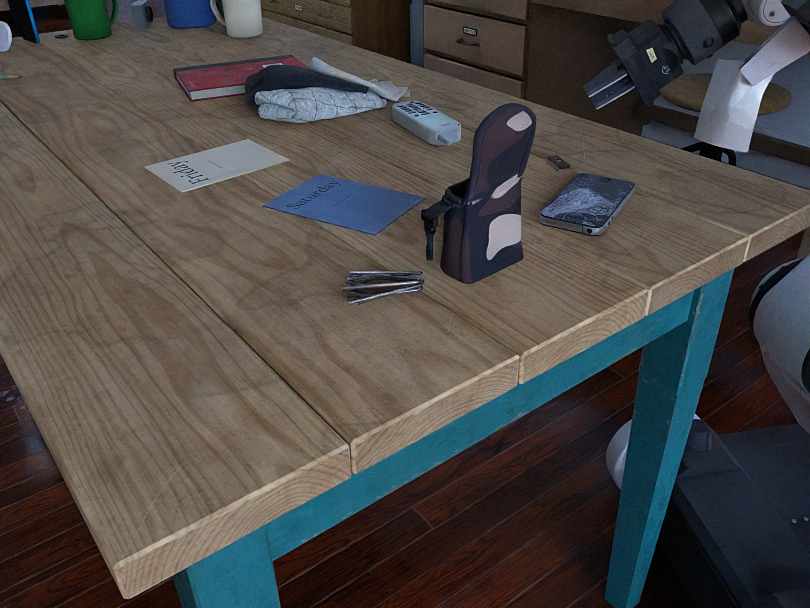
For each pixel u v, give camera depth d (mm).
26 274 688
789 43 660
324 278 673
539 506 1412
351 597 1248
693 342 897
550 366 600
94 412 518
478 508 1410
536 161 911
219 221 779
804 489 1214
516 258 691
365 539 1351
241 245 731
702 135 742
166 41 1506
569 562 1301
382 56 1373
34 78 1277
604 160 911
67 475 469
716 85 722
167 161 926
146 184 867
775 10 940
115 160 936
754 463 1266
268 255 713
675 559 1202
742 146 703
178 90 1201
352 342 586
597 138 978
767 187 833
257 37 1525
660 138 3093
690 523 1145
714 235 735
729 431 1582
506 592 1251
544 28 2474
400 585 1266
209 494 451
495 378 560
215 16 1646
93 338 596
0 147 983
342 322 611
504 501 1424
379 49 3475
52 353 579
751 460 1273
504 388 573
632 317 651
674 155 922
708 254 701
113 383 546
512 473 1486
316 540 1351
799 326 878
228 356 573
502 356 567
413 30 3449
